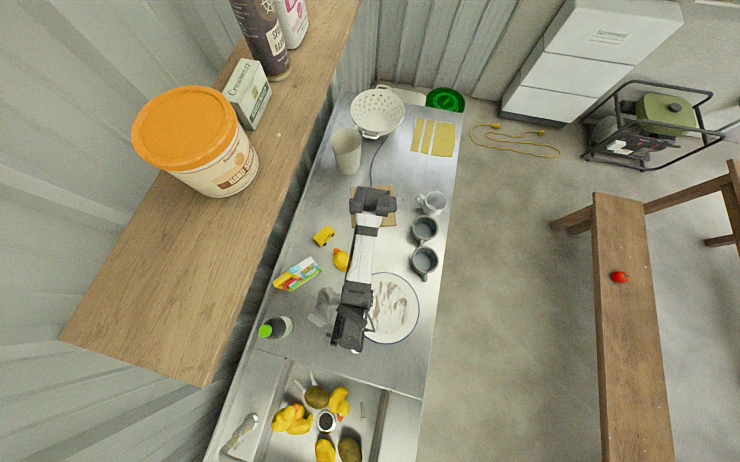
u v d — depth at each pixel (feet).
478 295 5.790
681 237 6.193
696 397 5.042
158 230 1.247
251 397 2.660
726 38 5.076
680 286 5.790
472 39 6.383
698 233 6.222
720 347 5.344
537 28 5.731
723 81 5.755
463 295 5.795
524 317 5.611
